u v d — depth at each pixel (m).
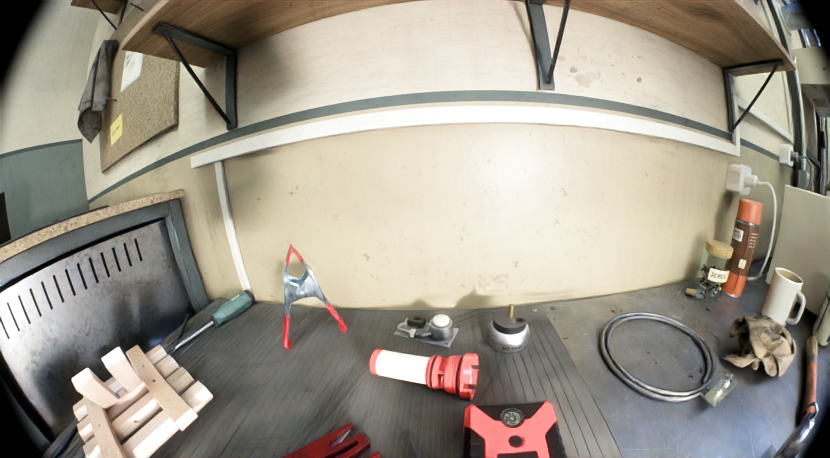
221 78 0.342
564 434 0.173
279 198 0.404
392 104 0.347
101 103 0.292
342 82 0.341
